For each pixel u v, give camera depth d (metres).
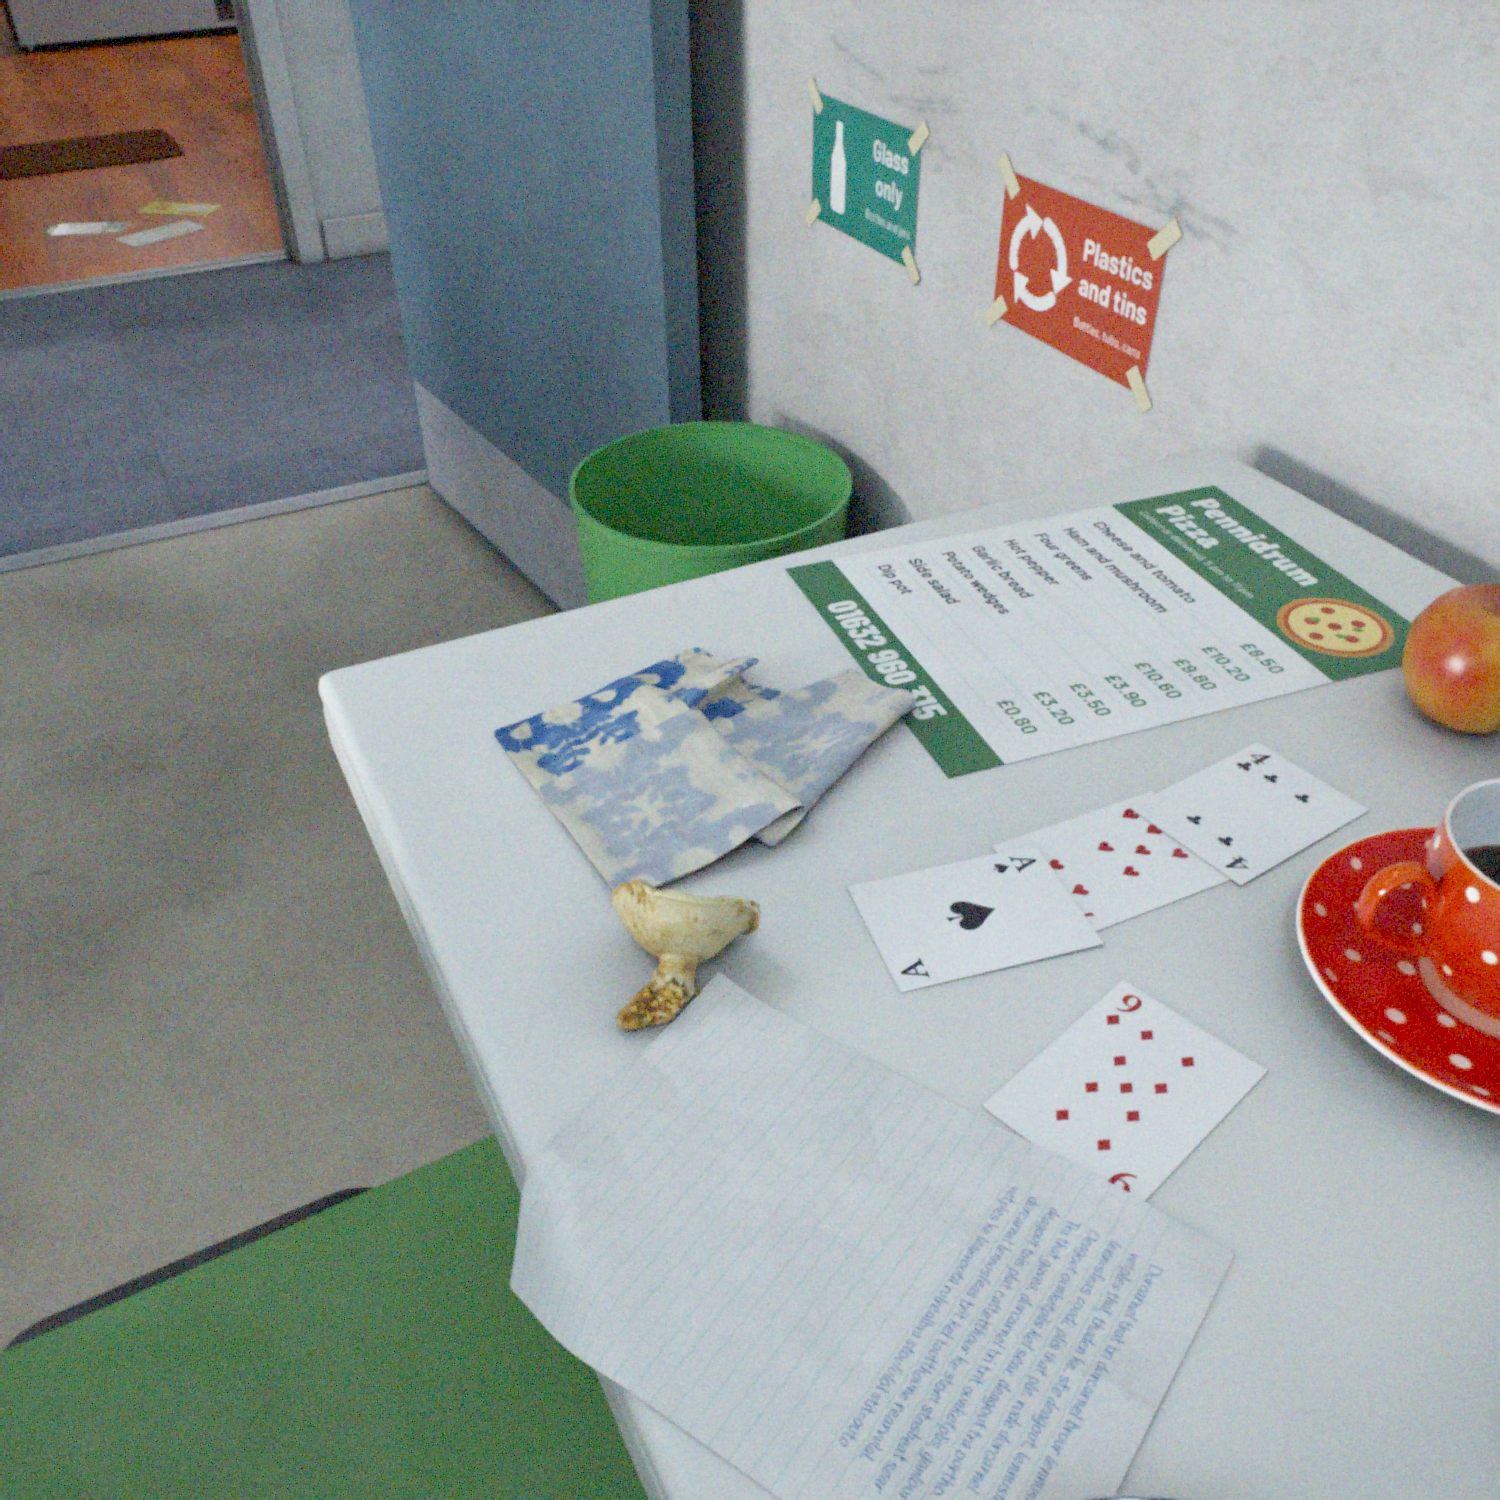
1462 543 0.824
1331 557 0.803
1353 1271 0.437
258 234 3.754
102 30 5.845
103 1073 1.438
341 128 3.423
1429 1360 0.413
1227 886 0.580
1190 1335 0.419
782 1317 0.425
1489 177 0.744
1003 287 1.160
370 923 1.613
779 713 0.678
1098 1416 0.400
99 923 1.616
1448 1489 0.383
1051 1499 0.381
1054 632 0.738
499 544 2.284
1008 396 1.199
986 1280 0.434
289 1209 1.306
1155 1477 0.386
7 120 4.832
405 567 2.285
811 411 1.546
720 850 0.586
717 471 1.568
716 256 1.658
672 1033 0.516
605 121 1.511
